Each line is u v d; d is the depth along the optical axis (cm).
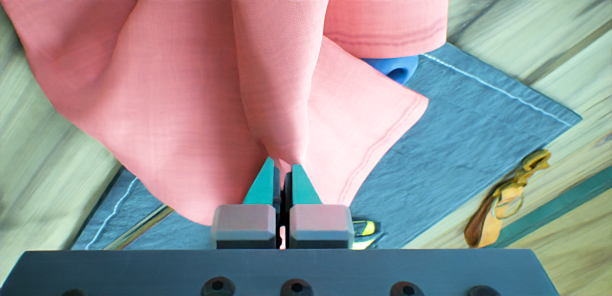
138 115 14.5
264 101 12.5
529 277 9.2
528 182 39.9
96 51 14.7
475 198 38.4
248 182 17.6
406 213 34.8
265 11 11.2
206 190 17.3
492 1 19.4
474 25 20.3
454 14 19.5
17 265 9.2
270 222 10.8
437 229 41.7
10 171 18.3
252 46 11.8
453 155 29.4
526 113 28.0
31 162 18.2
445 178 31.9
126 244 21.1
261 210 11.0
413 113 16.1
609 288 45.3
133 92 13.9
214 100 15.5
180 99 14.8
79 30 13.8
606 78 28.7
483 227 40.7
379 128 16.3
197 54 14.5
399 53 14.7
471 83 23.3
